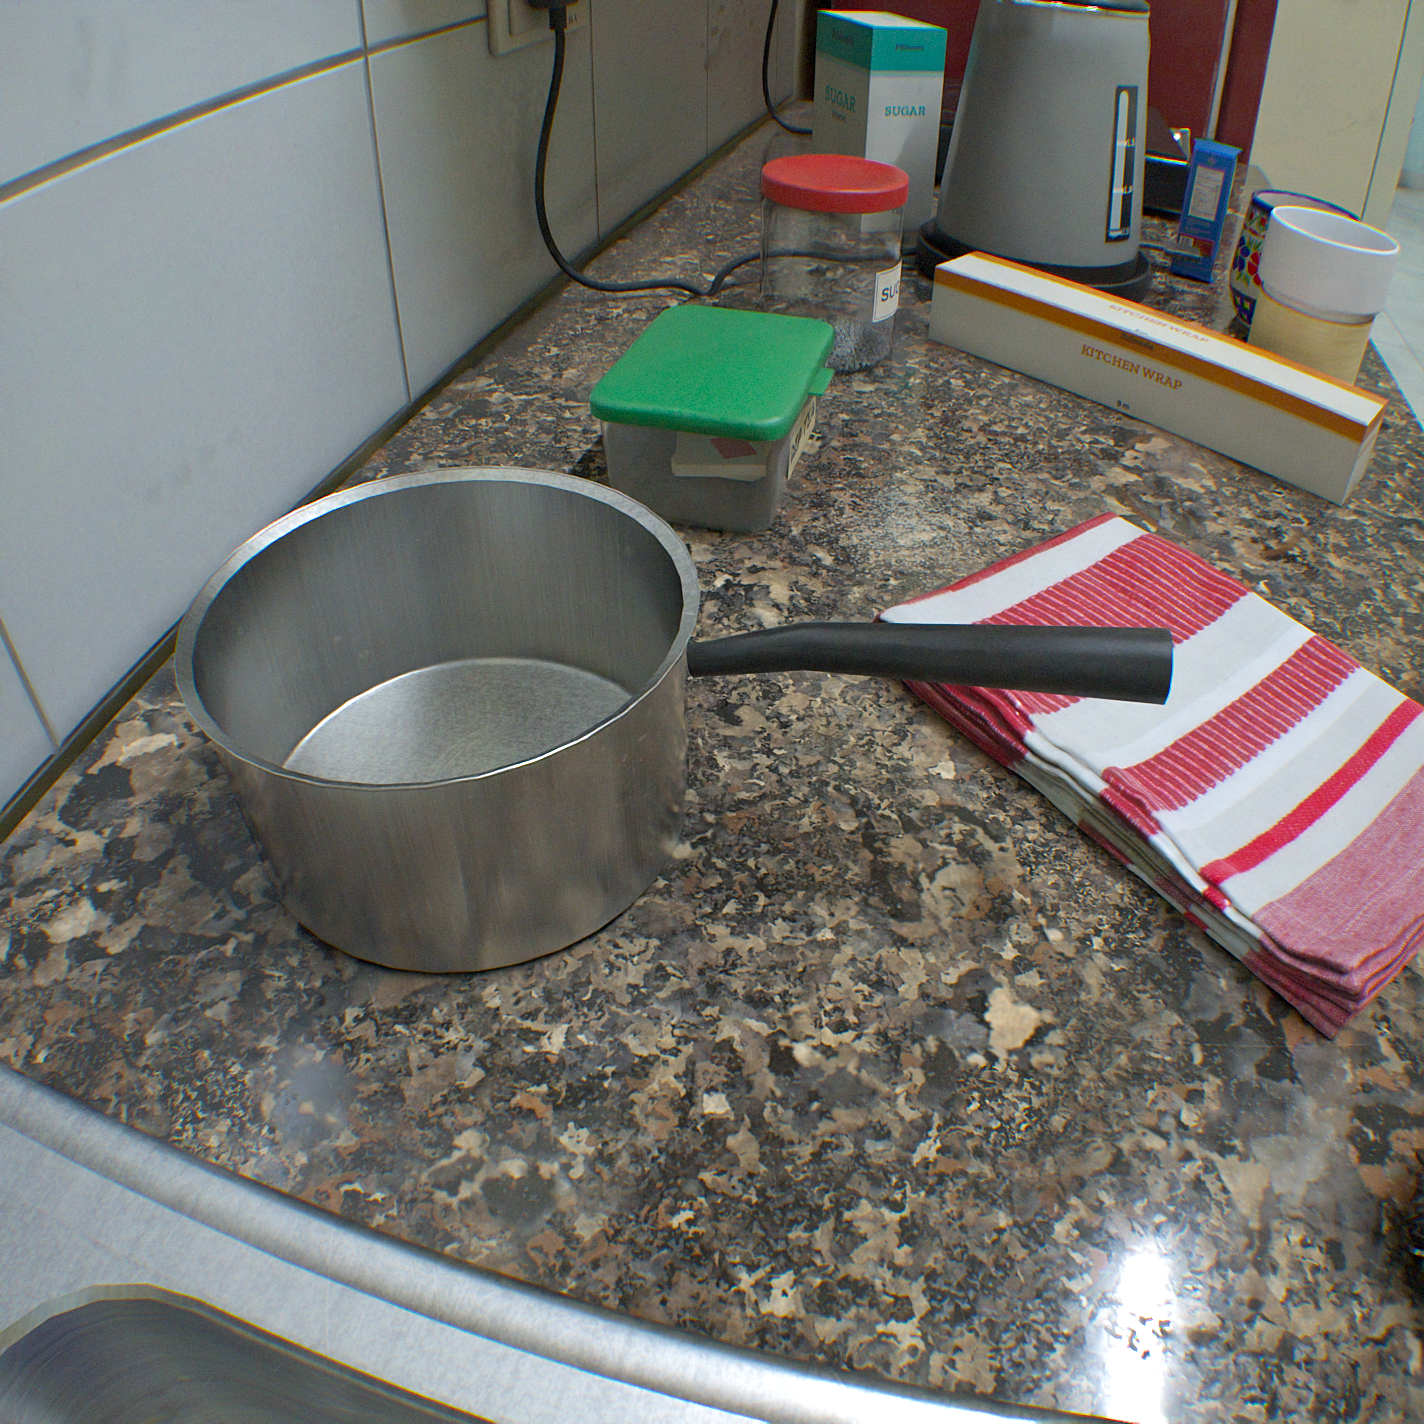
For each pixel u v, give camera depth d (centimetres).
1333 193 169.1
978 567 48.6
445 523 38.7
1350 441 52.1
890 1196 26.9
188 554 44.5
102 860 34.8
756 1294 24.9
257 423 47.3
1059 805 37.2
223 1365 26.3
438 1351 23.2
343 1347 23.1
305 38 42.8
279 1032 30.1
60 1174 25.8
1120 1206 26.4
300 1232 25.2
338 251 50.1
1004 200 70.5
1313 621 46.2
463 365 67.3
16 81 28.9
